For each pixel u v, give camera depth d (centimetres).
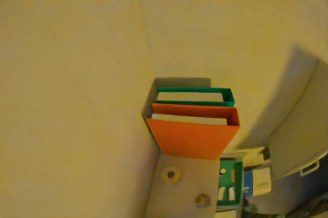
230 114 26.3
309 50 12.6
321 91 12.1
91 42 11.8
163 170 37.0
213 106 25.9
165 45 29.5
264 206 75.2
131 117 24.0
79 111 11.1
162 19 24.1
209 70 32.3
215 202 27.0
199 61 31.0
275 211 56.6
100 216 10.4
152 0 20.5
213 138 26.4
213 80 34.5
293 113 30.9
